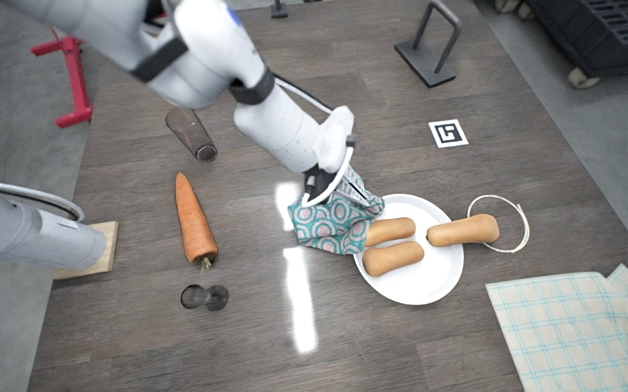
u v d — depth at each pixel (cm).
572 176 63.1
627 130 167.5
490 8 219.5
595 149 161.6
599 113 173.2
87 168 64.0
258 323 50.0
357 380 46.3
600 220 58.5
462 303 51.5
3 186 35.8
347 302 51.5
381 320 50.2
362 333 49.3
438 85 75.3
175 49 20.3
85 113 156.9
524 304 51.3
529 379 46.2
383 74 77.1
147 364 47.3
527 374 46.5
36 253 42.1
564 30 183.8
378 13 88.9
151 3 22.0
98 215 59.0
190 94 24.0
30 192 38.7
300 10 89.6
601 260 54.9
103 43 17.8
